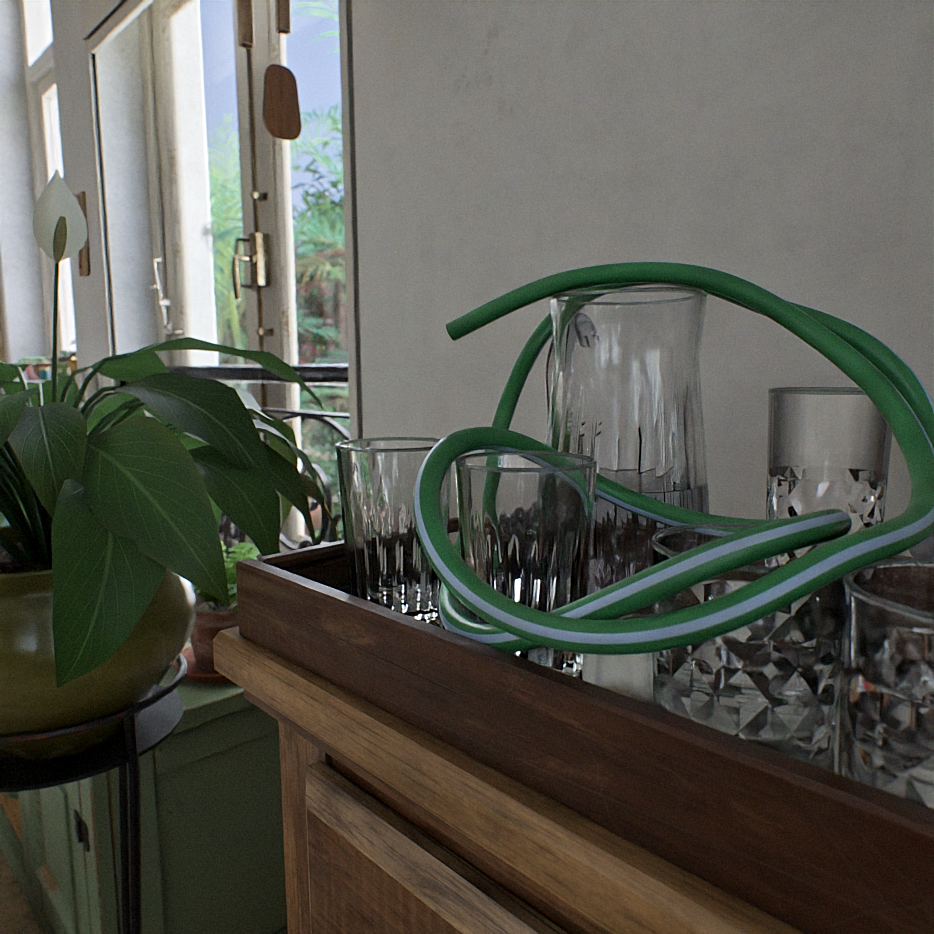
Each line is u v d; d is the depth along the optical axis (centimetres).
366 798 41.8
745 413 68.6
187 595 73.7
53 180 62.0
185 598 73.1
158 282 189.7
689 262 71.1
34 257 272.5
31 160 269.0
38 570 67.2
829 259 61.9
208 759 109.9
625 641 26.8
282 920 121.7
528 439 42.7
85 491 52.5
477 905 34.1
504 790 30.3
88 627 49.2
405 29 97.2
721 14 66.5
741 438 69.1
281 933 121.1
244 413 64.8
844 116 60.0
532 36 82.2
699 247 70.2
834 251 61.6
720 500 71.2
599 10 75.6
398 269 103.1
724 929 23.0
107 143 187.5
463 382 95.8
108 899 101.0
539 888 30.3
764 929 22.8
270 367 74.6
